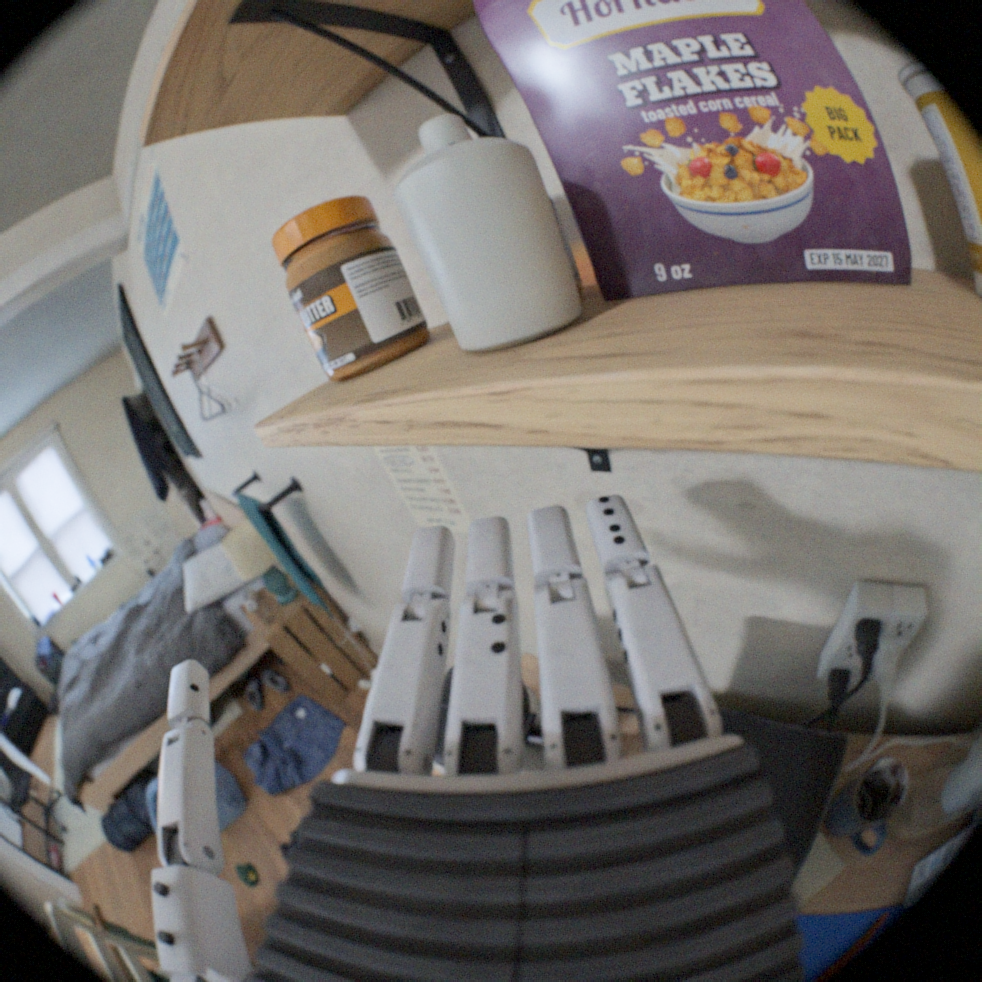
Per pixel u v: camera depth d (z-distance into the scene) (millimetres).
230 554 1354
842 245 79
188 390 1332
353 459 664
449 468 504
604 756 58
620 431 84
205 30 62
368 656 1654
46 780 901
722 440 69
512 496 459
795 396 53
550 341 123
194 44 69
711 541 315
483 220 105
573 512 411
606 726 59
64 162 448
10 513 2174
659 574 90
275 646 1413
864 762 185
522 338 127
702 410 68
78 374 2657
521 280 116
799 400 53
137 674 1316
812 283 97
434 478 537
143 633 1519
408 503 629
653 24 58
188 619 1597
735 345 67
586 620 84
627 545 102
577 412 89
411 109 226
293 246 188
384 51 164
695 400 68
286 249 191
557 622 86
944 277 61
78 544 2912
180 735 75
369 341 215
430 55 178
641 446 83
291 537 1443
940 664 145
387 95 223
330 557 1200
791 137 64
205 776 68
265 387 742
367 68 183
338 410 159
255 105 172
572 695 68
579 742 59
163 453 2891
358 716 1546
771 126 67
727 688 406
